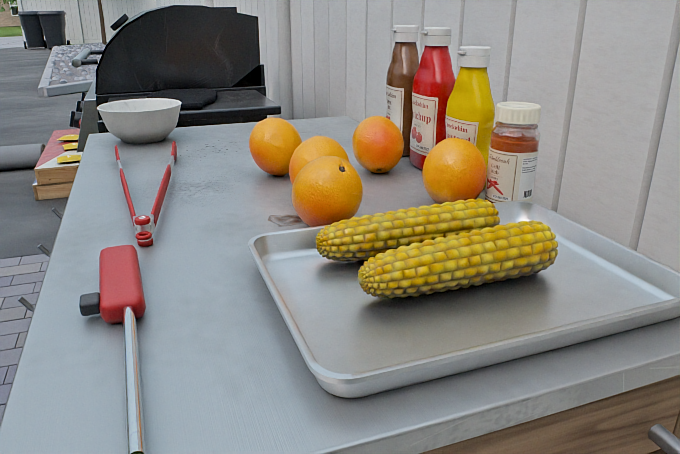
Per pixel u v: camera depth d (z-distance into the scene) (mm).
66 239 582
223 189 744
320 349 394
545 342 380
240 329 420
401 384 349
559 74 805
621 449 427
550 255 480
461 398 346
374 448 316
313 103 1971
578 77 770
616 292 472
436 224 520
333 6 1658
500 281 492
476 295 468
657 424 410
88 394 347
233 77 1538
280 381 362
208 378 364
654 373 387
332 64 1731
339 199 560
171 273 508
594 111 751
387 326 422
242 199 705
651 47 652
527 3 849
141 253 550
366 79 1500
